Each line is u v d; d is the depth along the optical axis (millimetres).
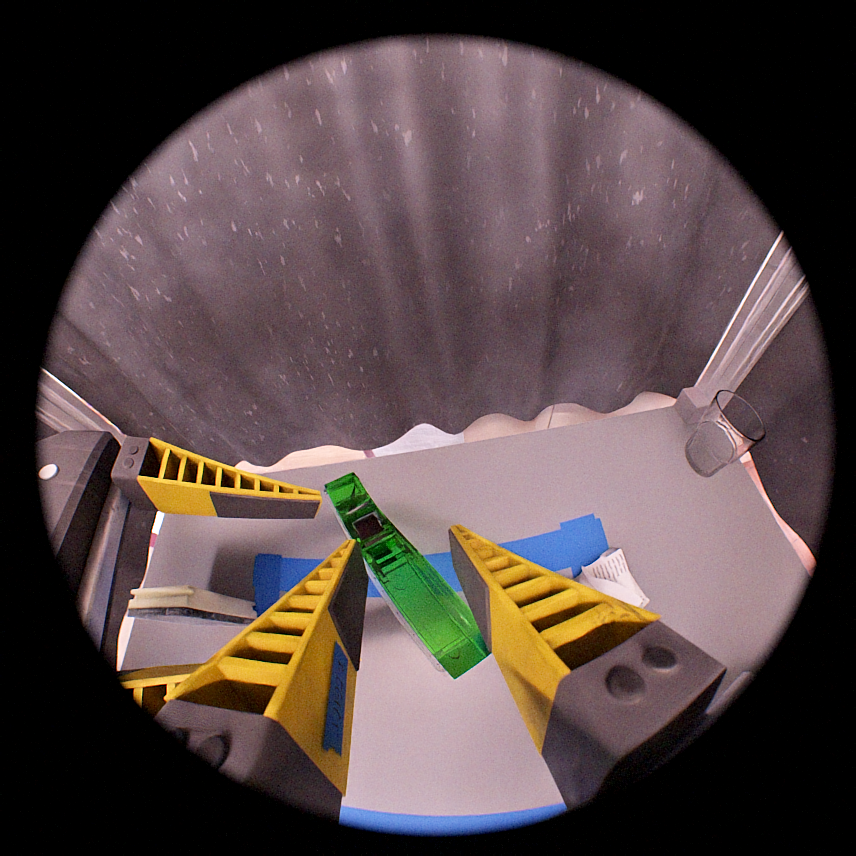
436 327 193
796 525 119
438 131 83
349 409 246
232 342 176
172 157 57
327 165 94
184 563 220
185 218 86
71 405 128
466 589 75
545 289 170
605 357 227
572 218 128
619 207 115
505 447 274
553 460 255
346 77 56
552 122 72
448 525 232
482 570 59
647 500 206
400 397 266
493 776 86
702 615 121
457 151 97
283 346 191
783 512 133
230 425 237
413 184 107
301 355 196
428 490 257
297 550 230
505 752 97
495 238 152
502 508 234
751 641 89
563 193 111
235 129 57
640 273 146
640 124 64
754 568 122
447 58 52
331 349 194
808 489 107
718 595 125
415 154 91
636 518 199
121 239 73
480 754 99
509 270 171
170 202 74
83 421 145
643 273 145
